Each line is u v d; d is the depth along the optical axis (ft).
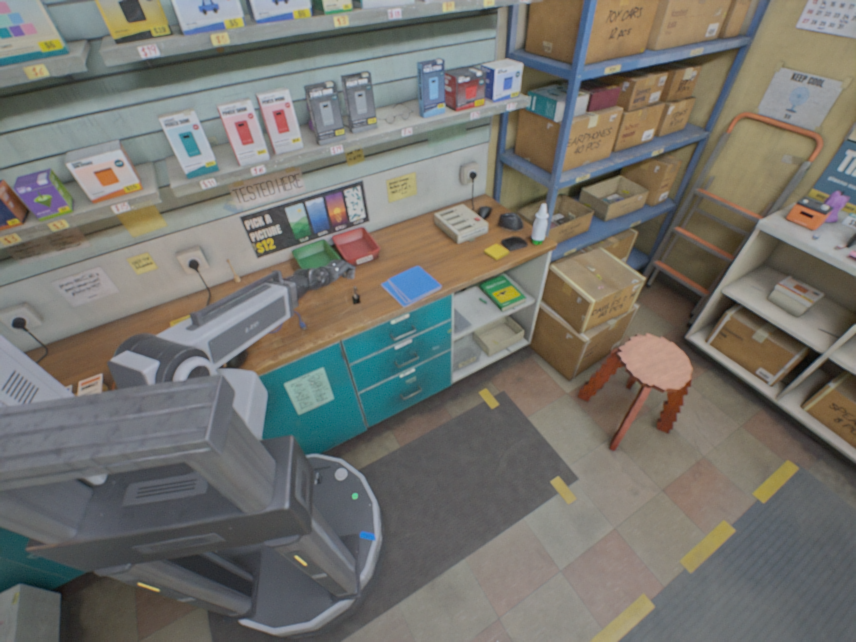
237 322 2.876
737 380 6.860
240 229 4.961
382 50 4.470
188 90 3.798
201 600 3.345
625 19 4.564
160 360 2.329
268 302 3.164
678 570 4.932
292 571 4.369
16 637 3.869
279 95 3.653
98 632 4.656
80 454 1.584
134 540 2.249
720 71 6.252
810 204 5.145
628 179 7.847
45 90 3.272
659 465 5.899
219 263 5.097
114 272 4.503
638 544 5.165
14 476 1.578
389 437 6.394
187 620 4.738
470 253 5.531
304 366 4.575
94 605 4.856
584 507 5.526
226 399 1.846
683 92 6.274
